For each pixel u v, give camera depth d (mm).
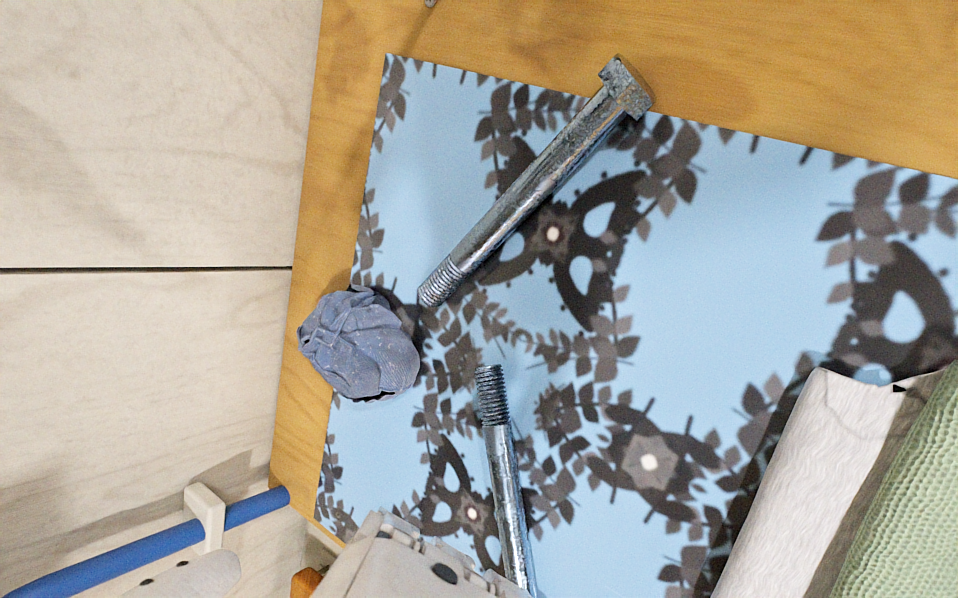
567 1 224
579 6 221
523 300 259
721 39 196
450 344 288
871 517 180
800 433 193
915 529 170
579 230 238
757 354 208
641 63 213
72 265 254
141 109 251
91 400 286
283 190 326
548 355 257
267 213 324
